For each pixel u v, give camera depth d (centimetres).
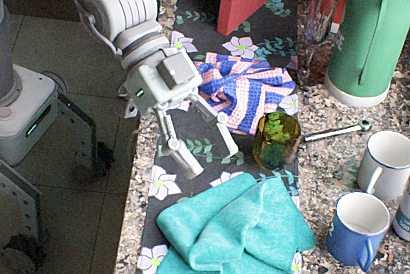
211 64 163.2
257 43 174.5
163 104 101.5
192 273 133.2
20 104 214.1
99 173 249.7
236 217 137.8
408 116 164.1
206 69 159.5
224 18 172.3
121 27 101.8
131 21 102.5
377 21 145.7
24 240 221.1
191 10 179.8
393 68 160.5
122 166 256.5
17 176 212.6
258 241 138.1
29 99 215.6
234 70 160.5
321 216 144.6
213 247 132.7
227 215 138.9
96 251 234.2
